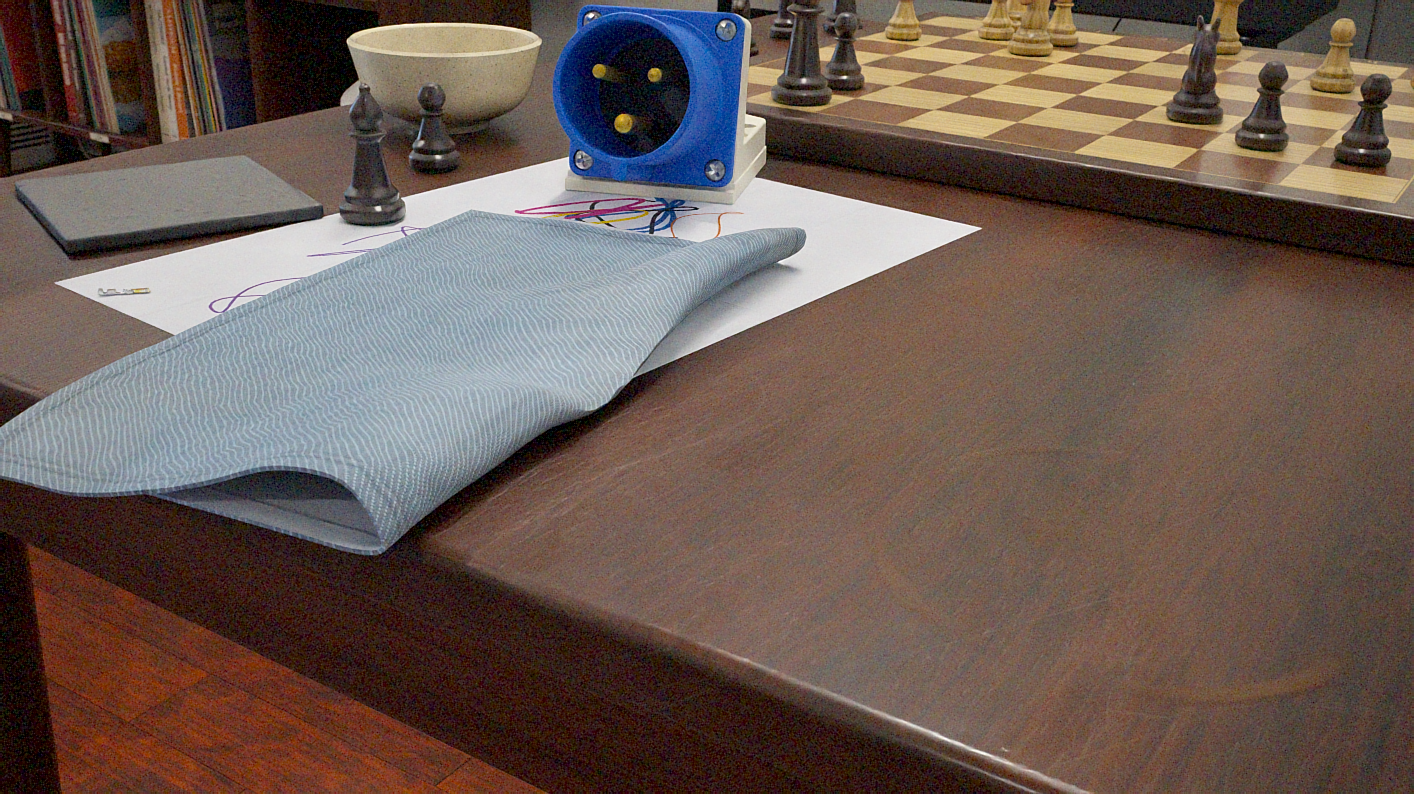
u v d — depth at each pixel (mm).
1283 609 318
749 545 338
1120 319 494
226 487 358
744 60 609
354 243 550
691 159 614
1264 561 338
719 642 299
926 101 740
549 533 341
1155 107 741
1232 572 333
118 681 1542
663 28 559
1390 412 424
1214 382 442
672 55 609
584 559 330
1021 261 553
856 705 280
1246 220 589
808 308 496
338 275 509
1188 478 378
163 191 589
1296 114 734
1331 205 570
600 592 317
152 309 476
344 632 448
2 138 3264
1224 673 294
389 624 433
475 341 448
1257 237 589
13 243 540
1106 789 258
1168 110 712
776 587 321
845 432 400
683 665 298
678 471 374
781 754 291
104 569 518
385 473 330
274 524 341
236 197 584
